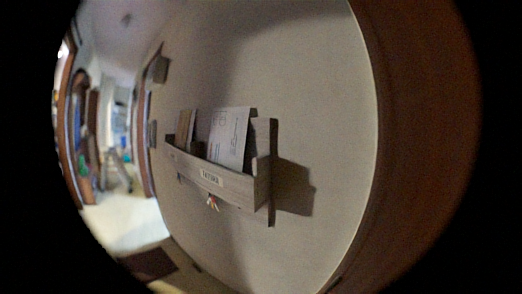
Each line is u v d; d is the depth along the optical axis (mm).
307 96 262
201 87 438
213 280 336
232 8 428
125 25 703
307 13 277
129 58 1624
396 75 85
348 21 227
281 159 272
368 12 119
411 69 58
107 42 855
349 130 216
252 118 304
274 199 267
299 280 167
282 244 233
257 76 325
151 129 712
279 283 189
